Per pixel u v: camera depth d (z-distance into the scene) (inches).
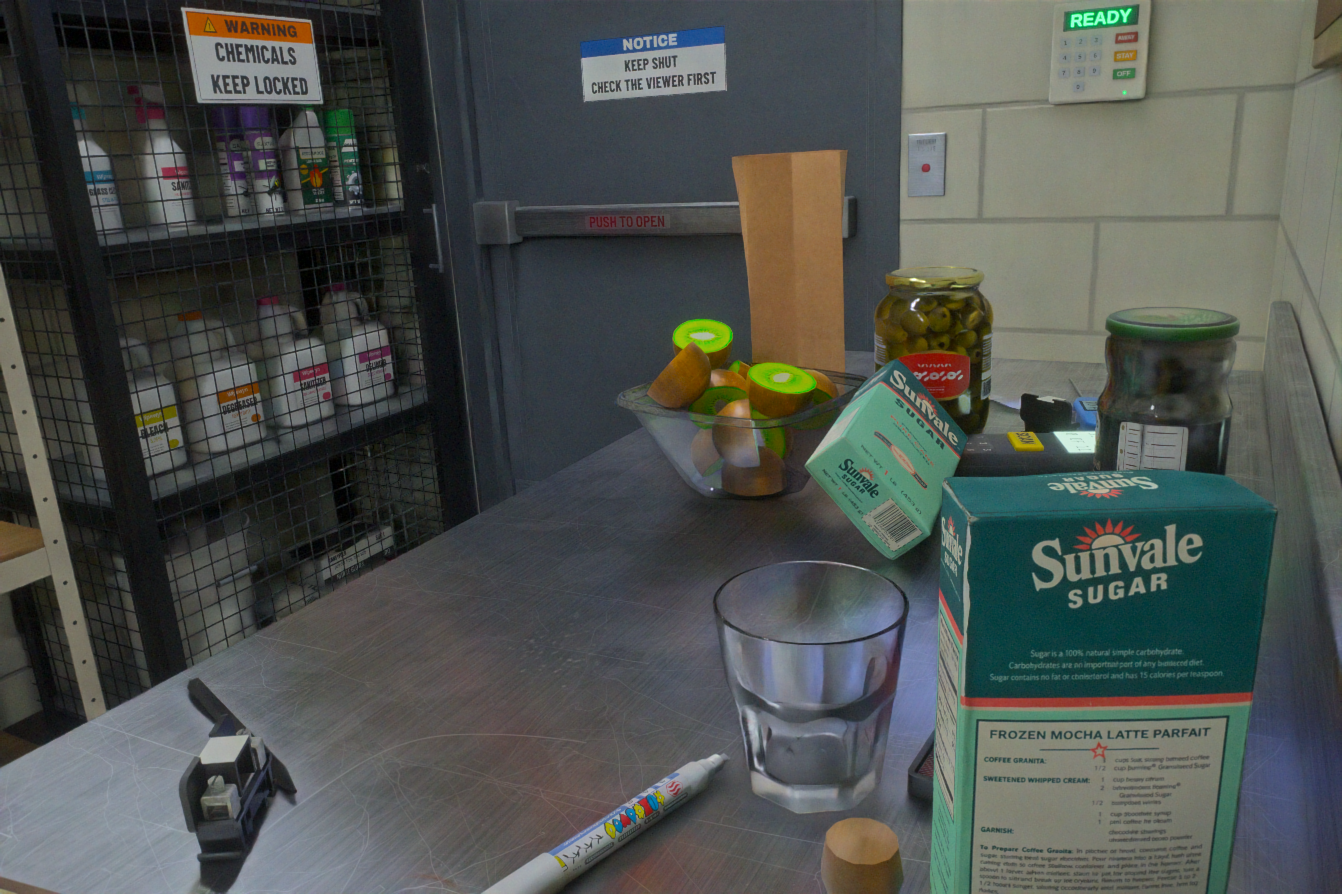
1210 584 11.99
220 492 78.21
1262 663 21.60
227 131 82.35
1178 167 67.48
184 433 83.09
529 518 32.48
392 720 21.26
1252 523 11.72
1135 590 12.06
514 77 94.37
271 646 24.82
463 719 21.15
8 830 18.36
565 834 17.43
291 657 24.21
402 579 28.33
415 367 104.85
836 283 38.31
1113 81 66.93
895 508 27.05
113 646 90.35
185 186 77.46
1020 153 71.85
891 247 77.79
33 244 67.90
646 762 19.33
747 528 30.64
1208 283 68.52
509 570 28.54
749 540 29.72
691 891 15.95
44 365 82.75
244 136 76.06
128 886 16.75
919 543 28.83
